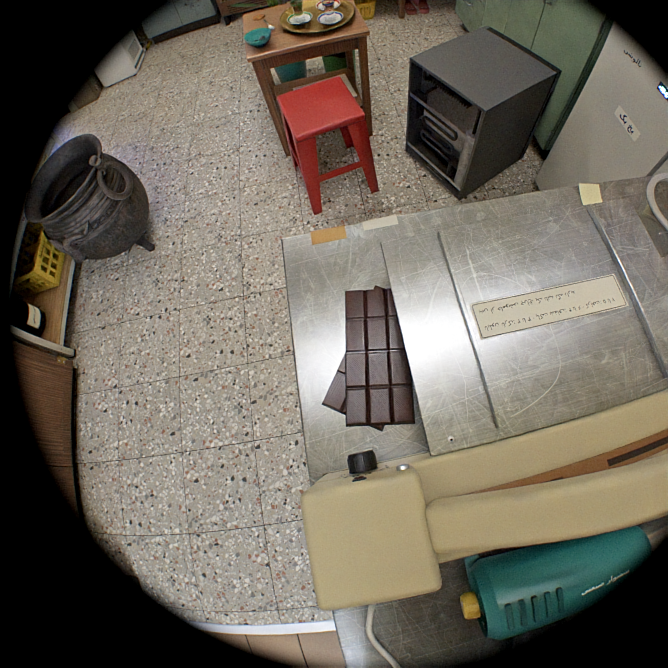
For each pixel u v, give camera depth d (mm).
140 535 1049
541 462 249
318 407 342
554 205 421
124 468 1137
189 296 1385
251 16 1252
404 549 195
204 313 1355
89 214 1093
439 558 227
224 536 1052
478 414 271
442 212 422
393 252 328
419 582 187
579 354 285
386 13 2137
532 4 1203
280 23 1171
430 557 193
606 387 274
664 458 156
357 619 269
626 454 242
